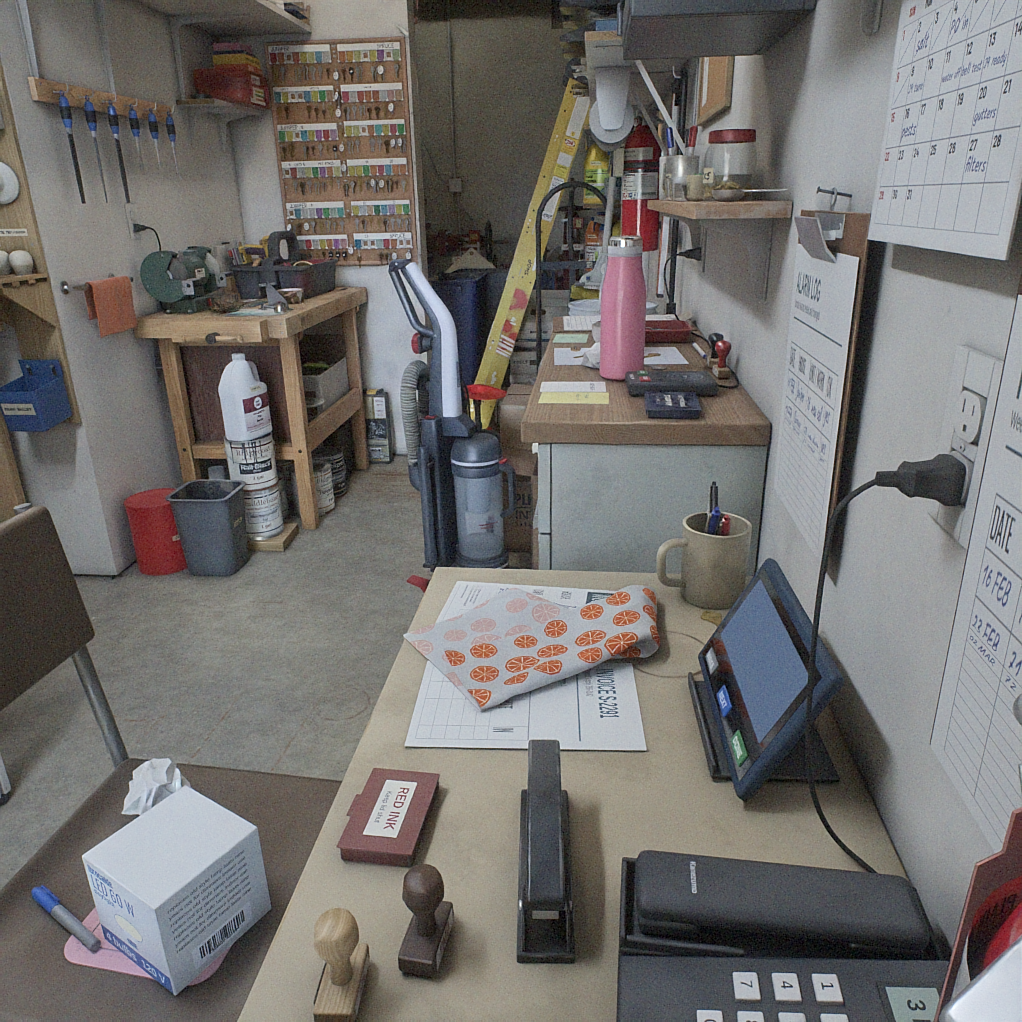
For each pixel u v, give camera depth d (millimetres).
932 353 546
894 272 618
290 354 2848
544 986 491
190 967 806
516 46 6369
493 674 807
